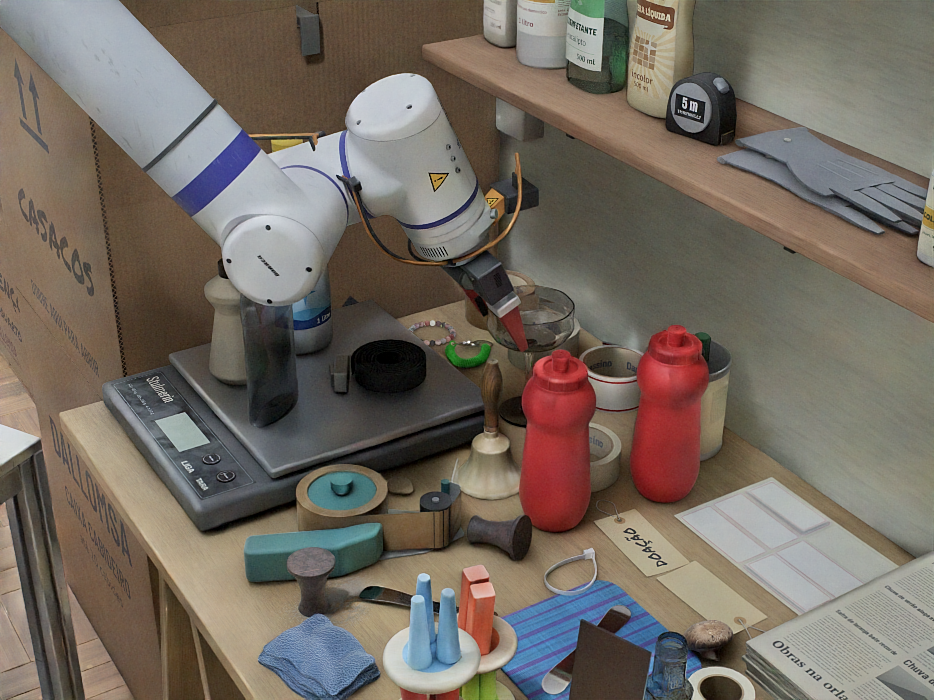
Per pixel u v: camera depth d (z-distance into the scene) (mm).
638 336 1898
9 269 2812
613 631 1381
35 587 1759
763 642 1313
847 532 1531
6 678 2382
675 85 1467
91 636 2478
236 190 1333
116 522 2113
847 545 1511
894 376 1504
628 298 1895
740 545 1510
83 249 1858
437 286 2078
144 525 1536
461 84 1947
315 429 1603
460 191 1481
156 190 1764
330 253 1396
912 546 1547
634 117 1535
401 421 1619
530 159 2018
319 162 1463
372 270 2000
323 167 1457
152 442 1607
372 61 1854
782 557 1492
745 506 1572
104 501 2147
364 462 1589
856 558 1490
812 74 1494
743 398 1737
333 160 1465
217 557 1487
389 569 1471
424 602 1080
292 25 1769
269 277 1356
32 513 1702
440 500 1485
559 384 1435
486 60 1713
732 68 1599
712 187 1360
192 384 1699
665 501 1574
